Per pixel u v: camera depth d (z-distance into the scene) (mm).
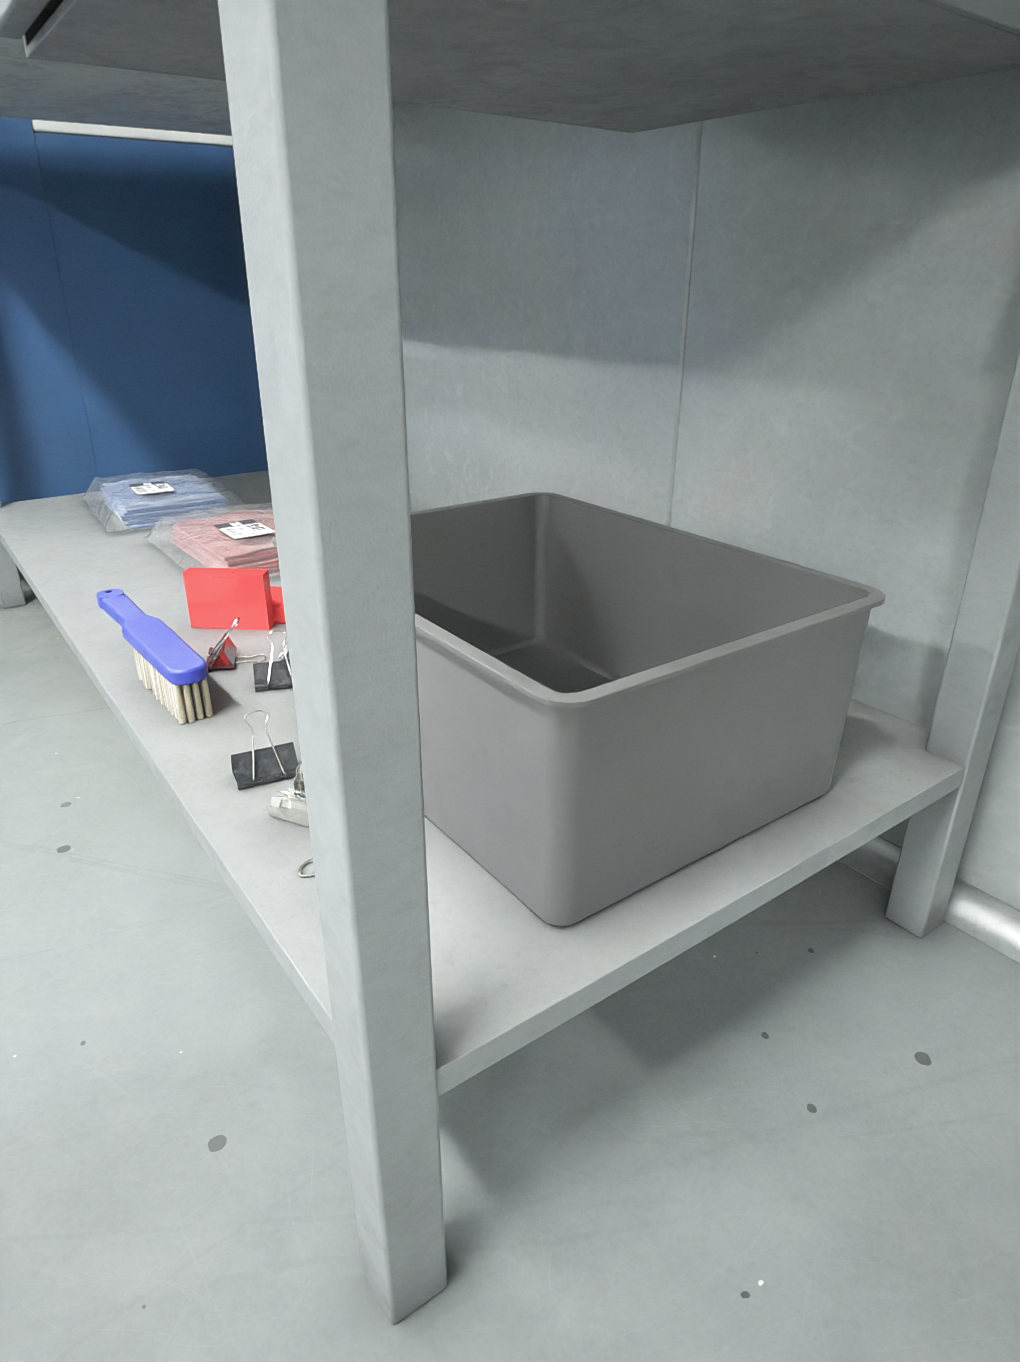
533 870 539
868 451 810
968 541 754
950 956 789
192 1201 575
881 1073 671
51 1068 672
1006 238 669
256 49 246
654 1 441
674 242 933
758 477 921
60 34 496
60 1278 528
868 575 843
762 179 828
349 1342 497
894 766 730
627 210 975
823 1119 634
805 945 803
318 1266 537
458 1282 529
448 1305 517
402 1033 418
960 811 754
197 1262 538
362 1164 463
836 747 666
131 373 1706
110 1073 669
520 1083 663
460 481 1400
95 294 1621
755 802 623
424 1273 504
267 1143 615
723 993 748
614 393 1065
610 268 1018
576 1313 513
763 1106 644
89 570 1218
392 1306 497
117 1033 705
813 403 845
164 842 947
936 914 809
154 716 810
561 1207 573
